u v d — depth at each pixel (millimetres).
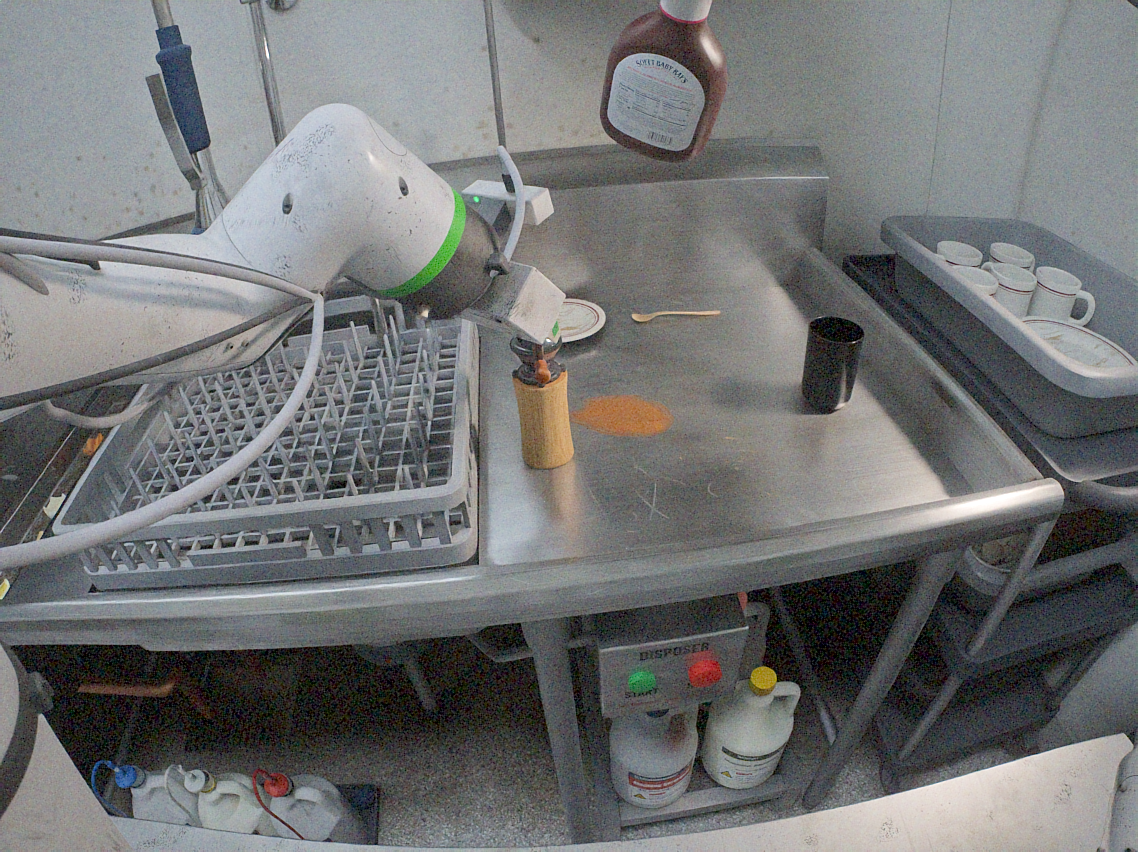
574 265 1085
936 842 454
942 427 745
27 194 907
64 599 543
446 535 643
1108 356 787
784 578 570
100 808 117
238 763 1328
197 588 653
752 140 1025
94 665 1542
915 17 893
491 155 1008
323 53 872
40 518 838
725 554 556
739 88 973
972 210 1127
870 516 573
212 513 602
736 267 1113
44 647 981
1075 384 624
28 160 874
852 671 1256
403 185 428
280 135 819
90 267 283
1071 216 976
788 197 1039
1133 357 818
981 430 666
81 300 272
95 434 1022
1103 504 574
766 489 722
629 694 703
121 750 1154
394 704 1469
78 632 538
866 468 736
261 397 871
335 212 401
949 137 1032
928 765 1078
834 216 1125
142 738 1363
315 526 620
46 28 768
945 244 1016
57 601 540
